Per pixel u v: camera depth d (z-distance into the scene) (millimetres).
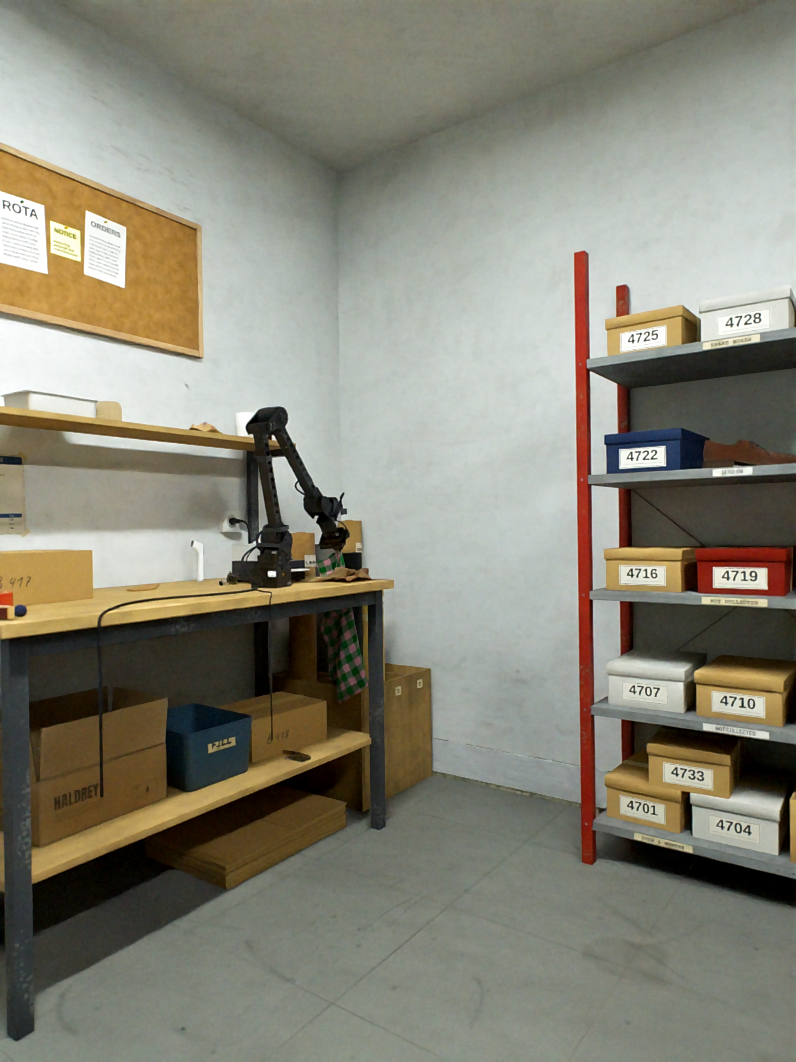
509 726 2888
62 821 1731
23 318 2182
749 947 1791
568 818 2596
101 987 1670
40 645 1547
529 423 2820
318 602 2274
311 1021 1544
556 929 1883
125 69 2474
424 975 1698
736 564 2031
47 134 2247
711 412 2427
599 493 2658
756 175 2337
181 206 2660
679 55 2472
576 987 1646
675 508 2500
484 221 2925
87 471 2347
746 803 2025
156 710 1946
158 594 2082
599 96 2638
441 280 3049
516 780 2860
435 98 2809
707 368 2251
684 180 2468
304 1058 1437
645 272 2549
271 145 3039
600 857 2288
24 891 1510
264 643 2866
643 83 2545
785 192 2289
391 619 3228
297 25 2391
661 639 2534
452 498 3031
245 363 2910
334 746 2437
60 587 1902
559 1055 1435
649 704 2180
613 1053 1438
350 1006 1591
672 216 2493
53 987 1672
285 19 2363
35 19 2219
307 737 2457
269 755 2327
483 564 2948
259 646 2856
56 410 2033
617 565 2230
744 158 2357
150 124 2554
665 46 2499
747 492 2365
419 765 2990
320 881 2158
